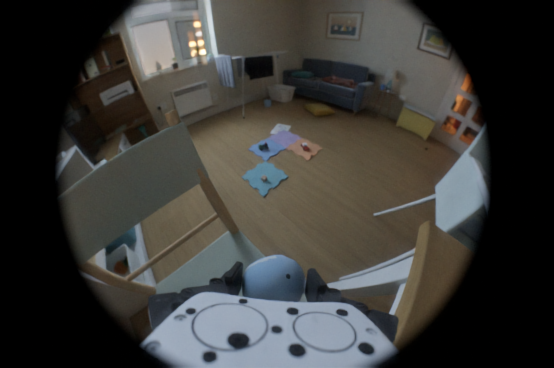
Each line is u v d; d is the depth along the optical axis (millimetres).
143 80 1311
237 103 2606
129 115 1386
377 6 1334
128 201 183
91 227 138
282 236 862
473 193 200
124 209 180
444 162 1336
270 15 1951
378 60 1919
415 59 1454
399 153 1467
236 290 103
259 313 51
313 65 2619
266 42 2267
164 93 1626
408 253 378
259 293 97
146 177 197
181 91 1730
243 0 1510
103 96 901
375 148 1536
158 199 225
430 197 457
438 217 321
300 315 50
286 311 54
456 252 105
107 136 1205
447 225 258
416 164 1315
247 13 1698
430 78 1429
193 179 266
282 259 129
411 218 860
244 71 1790
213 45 1776
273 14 1970
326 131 1814
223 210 351
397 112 2168
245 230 895
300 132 1793
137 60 1226
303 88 2610
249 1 1573
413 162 1342
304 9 2168
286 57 2791
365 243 784
